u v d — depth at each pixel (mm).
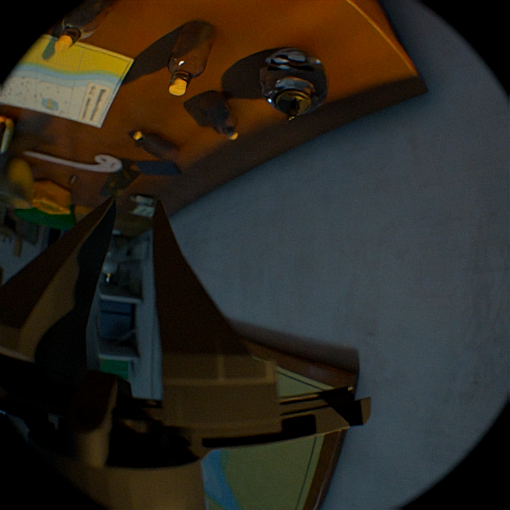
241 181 659
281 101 256
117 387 60
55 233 2733
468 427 160
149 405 66
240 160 557
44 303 55
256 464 393
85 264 82
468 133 218
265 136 451
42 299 54
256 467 391
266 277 513
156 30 211
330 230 400
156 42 231
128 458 50
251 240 578
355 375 299
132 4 165
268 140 464
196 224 864
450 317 224
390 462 222
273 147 488
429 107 265
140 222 1366
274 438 73
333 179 408
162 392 53
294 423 77
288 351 428
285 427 76
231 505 419
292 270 457
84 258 80
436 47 238
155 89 325
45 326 55
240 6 183
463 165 227
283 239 490
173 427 51
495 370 159
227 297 623
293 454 332
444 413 193
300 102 247
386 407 259
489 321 182
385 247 315
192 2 176
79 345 82
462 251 224
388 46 201
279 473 342
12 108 290
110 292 1482
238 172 621
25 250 3658
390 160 320
